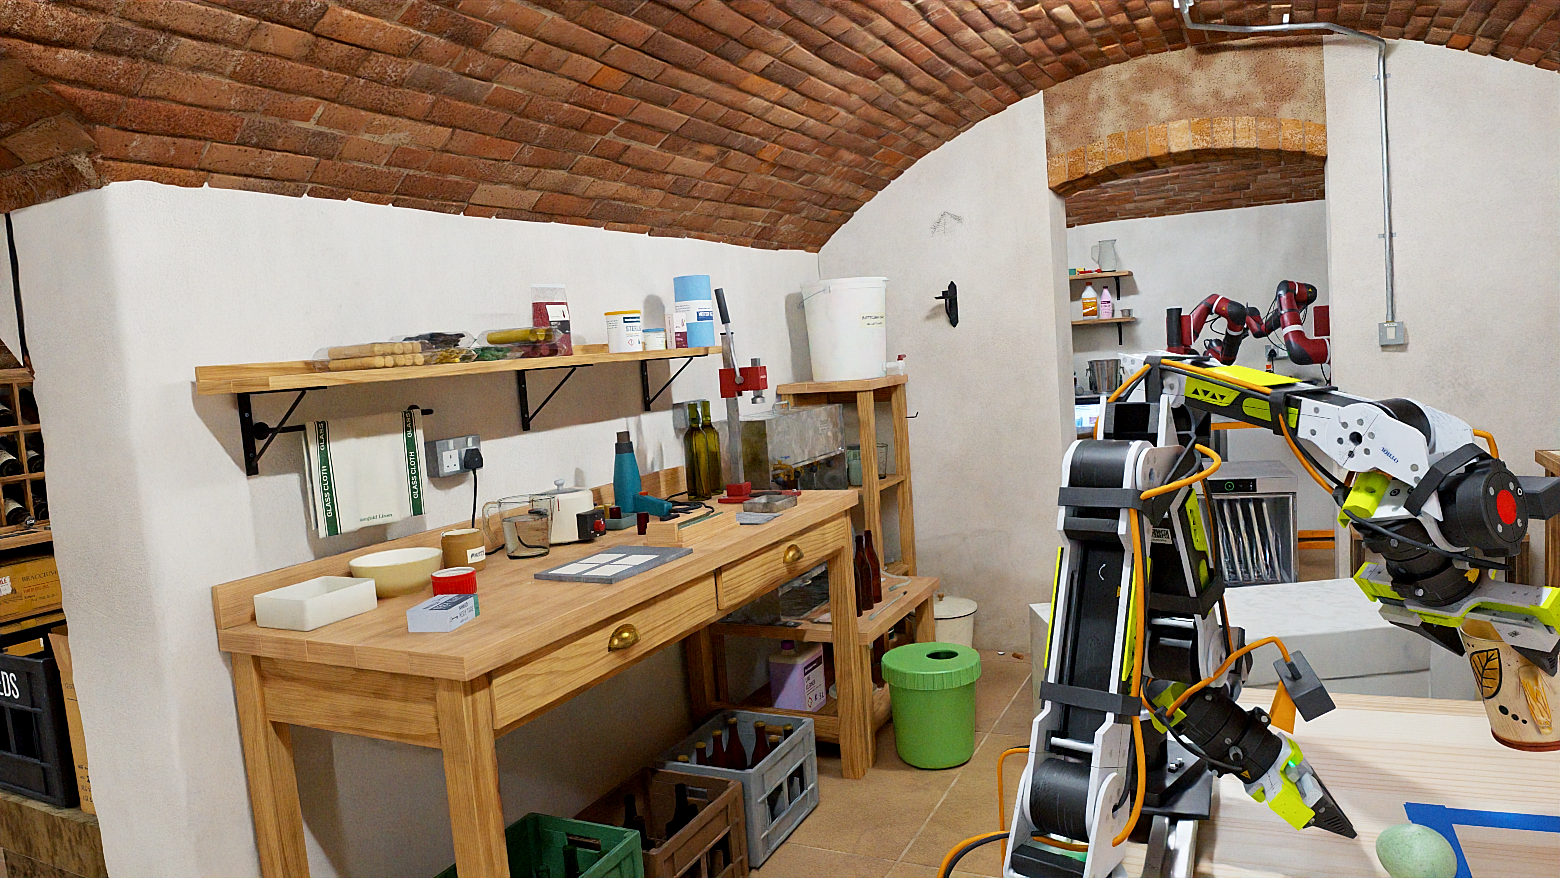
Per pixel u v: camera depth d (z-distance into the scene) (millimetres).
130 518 1814
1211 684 933
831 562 3085
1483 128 3327
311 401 2118
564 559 2348
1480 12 2931
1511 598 775
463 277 2526
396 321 2331
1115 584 828
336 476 2068
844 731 3130
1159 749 1118
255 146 1928
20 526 3883
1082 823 751
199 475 1890
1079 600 838
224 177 1929
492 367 2250
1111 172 4022
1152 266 6654
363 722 1779
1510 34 3028
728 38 2533
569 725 2855
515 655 1720
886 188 4283
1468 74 3327
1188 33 3527
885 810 2912
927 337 4277
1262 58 3600
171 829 1874
